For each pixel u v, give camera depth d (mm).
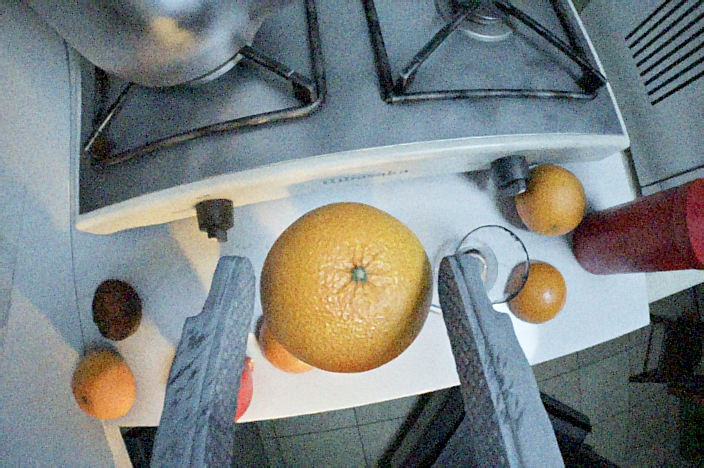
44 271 333
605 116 325
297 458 1227
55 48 345
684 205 224
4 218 329
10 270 326
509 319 119
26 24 344
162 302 352
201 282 358
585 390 1361
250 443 970
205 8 177
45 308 331
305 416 1240
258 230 367
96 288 342
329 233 135
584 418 1129
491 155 324
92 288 341
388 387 374
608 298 408
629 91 433
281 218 371
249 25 226
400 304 137
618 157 420
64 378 329
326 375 368
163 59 193
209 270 360
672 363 1429
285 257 136
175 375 92
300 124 290
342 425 1252
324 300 129
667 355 1425
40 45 344
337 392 368
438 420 1078
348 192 379
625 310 410
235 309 119
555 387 1346
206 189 283
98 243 345
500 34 311
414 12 307
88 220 267
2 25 341
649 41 362
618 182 418
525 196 348
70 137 345
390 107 299
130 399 305
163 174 275
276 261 139
